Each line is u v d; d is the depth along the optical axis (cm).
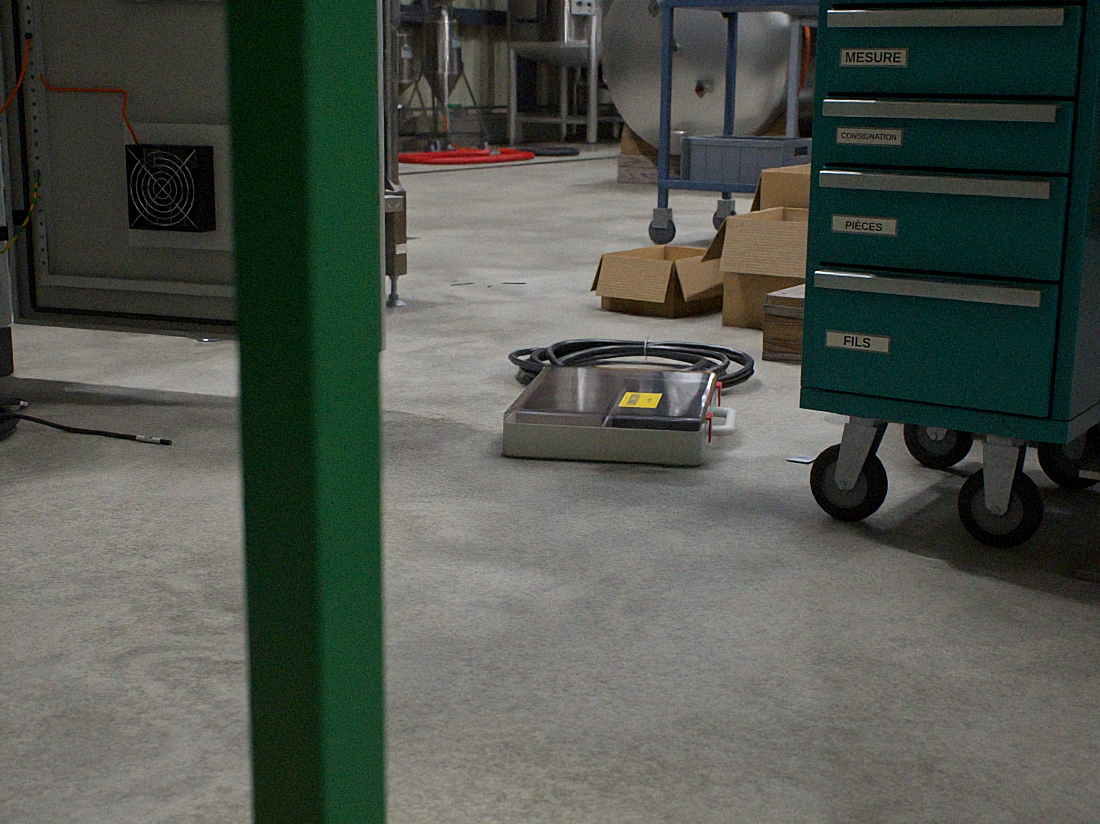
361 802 61.4
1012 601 182.9
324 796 59.5
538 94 1325.5
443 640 168.4
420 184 823.6
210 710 149.4
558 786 134.4
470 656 163.9
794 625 174.1
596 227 610.0
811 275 206.3
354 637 59.7
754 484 233.3
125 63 285.7
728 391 300.8
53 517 212.3
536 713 149.6
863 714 150.2
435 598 181.6
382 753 62.2
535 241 558.1
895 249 197.5
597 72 1159.4
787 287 368.1
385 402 287.5
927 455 243.5
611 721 147.9
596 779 135.8
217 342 347.7
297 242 55.0
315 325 55.5
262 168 55.3
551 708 150.8
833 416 280.0
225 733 144.3
